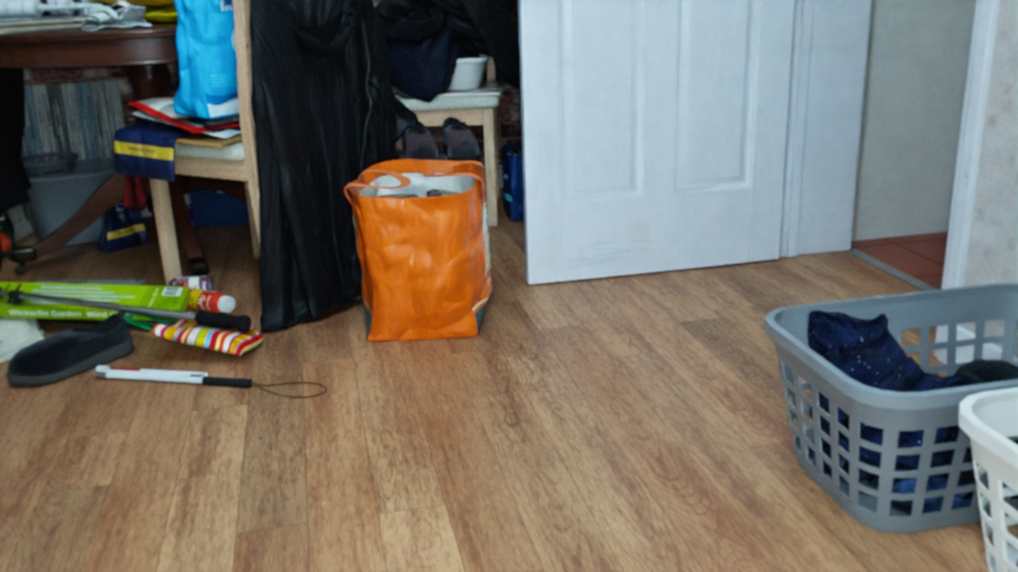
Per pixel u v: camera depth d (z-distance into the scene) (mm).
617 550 1521
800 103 2782
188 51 2414
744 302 2569
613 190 2723
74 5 2673
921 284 2644
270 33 2327
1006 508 1304
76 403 2115
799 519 1587
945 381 1616
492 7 3262
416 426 1951
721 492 1673
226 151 2511
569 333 2402
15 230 3413
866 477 1624
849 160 2885
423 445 1873
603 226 2742
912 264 2823
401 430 1936
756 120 2739
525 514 1628
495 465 1789
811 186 2886
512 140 3920
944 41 2922
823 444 1742
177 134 2514
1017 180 1899
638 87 2647
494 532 1581
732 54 2666
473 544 1550
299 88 2412
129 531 1624
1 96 3083
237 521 1641
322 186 2560
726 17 2630
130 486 1766
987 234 1998
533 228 2699
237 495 1721
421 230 2266
